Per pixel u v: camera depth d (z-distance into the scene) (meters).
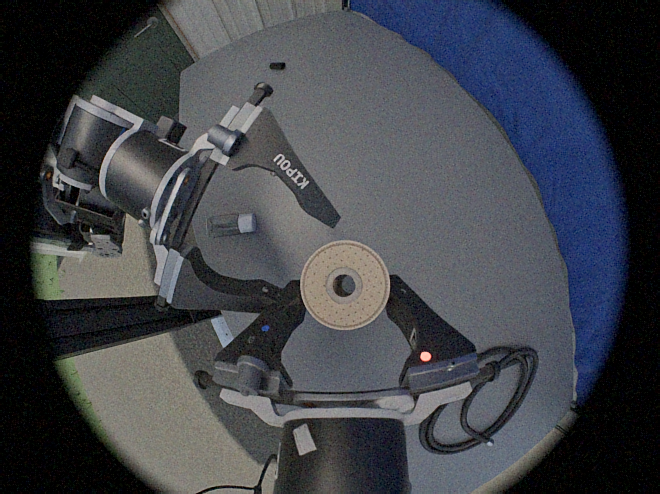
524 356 0.262
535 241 0.304
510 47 0.165
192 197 0.109
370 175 0.339
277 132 0.106
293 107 0.368
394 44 0.395
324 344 0.310
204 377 0.092
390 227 0.327
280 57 0.403
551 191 0.276
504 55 0.190
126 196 0.075
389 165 0.340
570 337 0.258
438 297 0.308
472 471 0.229
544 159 0.259
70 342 0.079
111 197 0.073
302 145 0.354
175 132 0.134
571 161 0.192
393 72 0.373
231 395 0.083
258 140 0.104
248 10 0.568
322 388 0.299
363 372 0.300
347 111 0.360
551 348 0.264
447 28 0.251
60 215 0.064
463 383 0.076
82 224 0.114
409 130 0.348
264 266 0.330
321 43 0.405
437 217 0.324
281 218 0.338
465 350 0.086
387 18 0.369
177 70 0.713
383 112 0.356
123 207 0.080
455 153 0.337
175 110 0.999
